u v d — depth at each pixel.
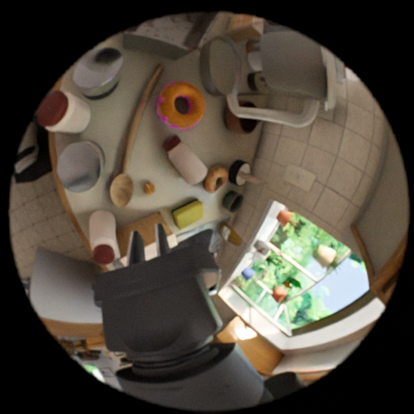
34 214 0.299
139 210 0.257
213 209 0.460
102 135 0.128
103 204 0.188
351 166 0.189
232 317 0.986
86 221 0.172
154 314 0.051
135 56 0.065
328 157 0.245
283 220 0.657
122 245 0.202
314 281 0.665
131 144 0.166
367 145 0.115
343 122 0.155
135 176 0.212
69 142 0.089
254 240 0.567
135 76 0.097
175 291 0.064
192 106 0.183
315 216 0.330
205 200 0.401
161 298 0.059
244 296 1.017
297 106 0.251
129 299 0.056
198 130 0.246
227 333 0.750
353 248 0.220
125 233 0.228
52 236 0.506
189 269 0.074
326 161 0.255
